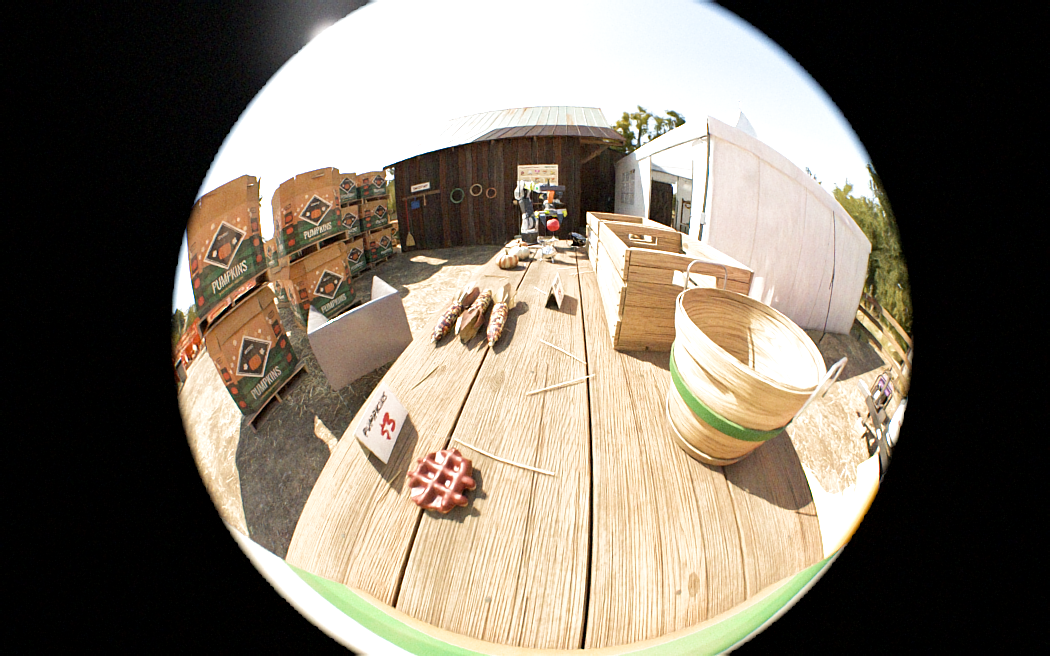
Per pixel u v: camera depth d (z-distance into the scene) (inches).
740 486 8.51
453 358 19.76
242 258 26.90
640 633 2.96
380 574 4.89
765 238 73.02
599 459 11.96
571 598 5.37
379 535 6.86
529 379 17.72
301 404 51.01
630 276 17.15
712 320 14.27
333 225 83.48
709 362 8.18
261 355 40.22
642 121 778.91
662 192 285.75
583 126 203.43
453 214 213.69
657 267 16.51
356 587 3.50
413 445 12.27
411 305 113.93
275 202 53.09
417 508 8.86
